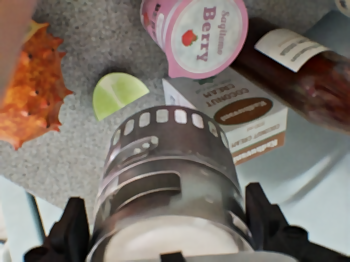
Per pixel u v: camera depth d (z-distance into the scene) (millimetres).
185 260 135
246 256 137
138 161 209
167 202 178
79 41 313
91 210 415
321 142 364
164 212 172
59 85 262
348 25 425
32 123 250
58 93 259
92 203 410
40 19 291
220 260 135
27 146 341
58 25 299
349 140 350
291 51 316
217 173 210
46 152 353
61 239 165
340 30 427
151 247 195
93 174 391
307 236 157
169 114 249
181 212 172
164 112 390
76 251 178
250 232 197
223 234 191
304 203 340
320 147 361
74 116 347
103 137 373
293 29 409
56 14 295
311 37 444
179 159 208
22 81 232
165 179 205
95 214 215
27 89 235
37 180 364
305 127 382
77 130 356
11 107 235
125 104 331
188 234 191
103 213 242
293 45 320
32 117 246
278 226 166
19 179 355
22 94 234
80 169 380
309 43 319
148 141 238
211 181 200
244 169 392
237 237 236
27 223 524
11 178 351
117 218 180
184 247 196
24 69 231
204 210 177
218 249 197
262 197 184
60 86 265
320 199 334
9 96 231
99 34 318
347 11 334
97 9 306
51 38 262
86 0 299
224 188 202
